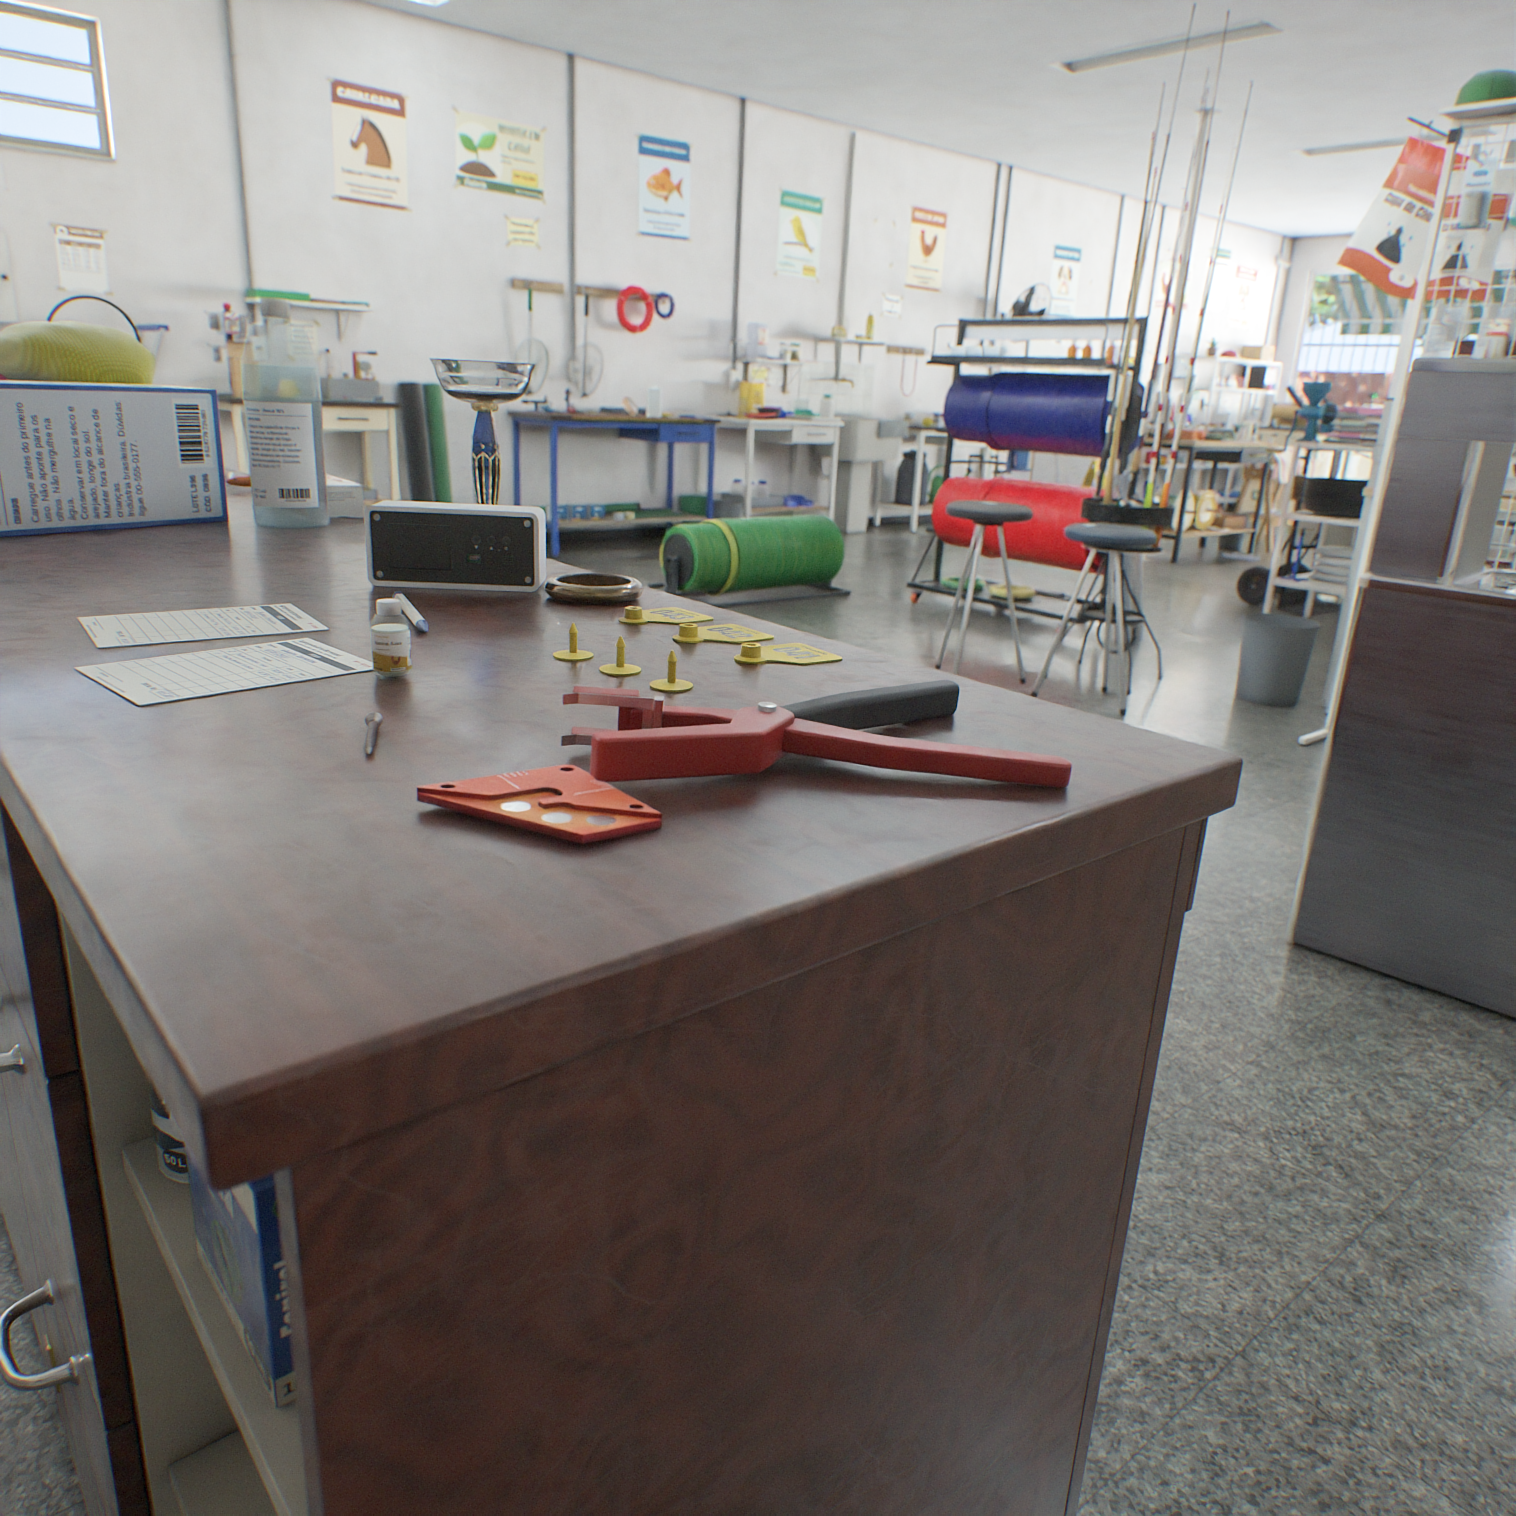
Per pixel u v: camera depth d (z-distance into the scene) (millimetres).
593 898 424
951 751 567
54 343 1598
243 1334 547
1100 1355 744
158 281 5840
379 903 411
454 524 989
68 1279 766
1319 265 12545
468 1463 400
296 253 6220
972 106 7655
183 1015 335
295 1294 345
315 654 752
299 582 999
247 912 400
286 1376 517
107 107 5537
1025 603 5793
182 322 5958
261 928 389
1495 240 3449
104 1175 684
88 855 438
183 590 940
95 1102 669
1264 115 7501
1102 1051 630
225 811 487
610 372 7650
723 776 562
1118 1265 724
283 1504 476
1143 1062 669
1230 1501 1195
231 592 942
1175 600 6702
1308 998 2229
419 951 379
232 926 389
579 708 664
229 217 5968
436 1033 339
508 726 624
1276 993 2241
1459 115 3382
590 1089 390
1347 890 2347
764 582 5971
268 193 6055
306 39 5978
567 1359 419
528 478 7470
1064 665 4918
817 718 608
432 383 6777
